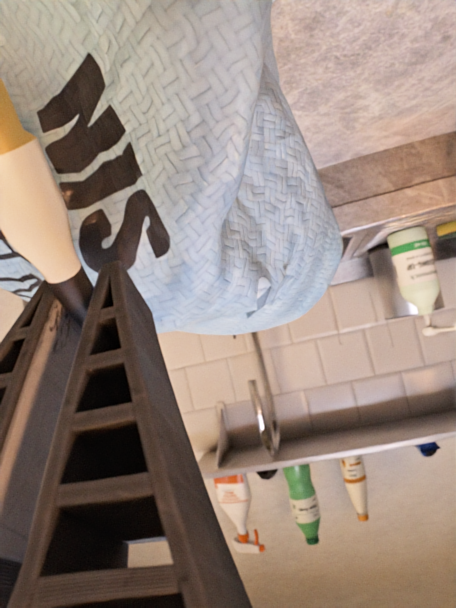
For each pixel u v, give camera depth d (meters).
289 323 1.324
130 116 0.094
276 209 0.141
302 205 0.149
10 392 0.068
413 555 1.255
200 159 0.090
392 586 1.268
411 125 0.498
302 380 1.317
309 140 0.479
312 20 0.269
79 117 0.107
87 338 0.072
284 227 0.144
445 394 1.230
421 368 1.244
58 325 0.082
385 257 1.042
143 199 0.106
